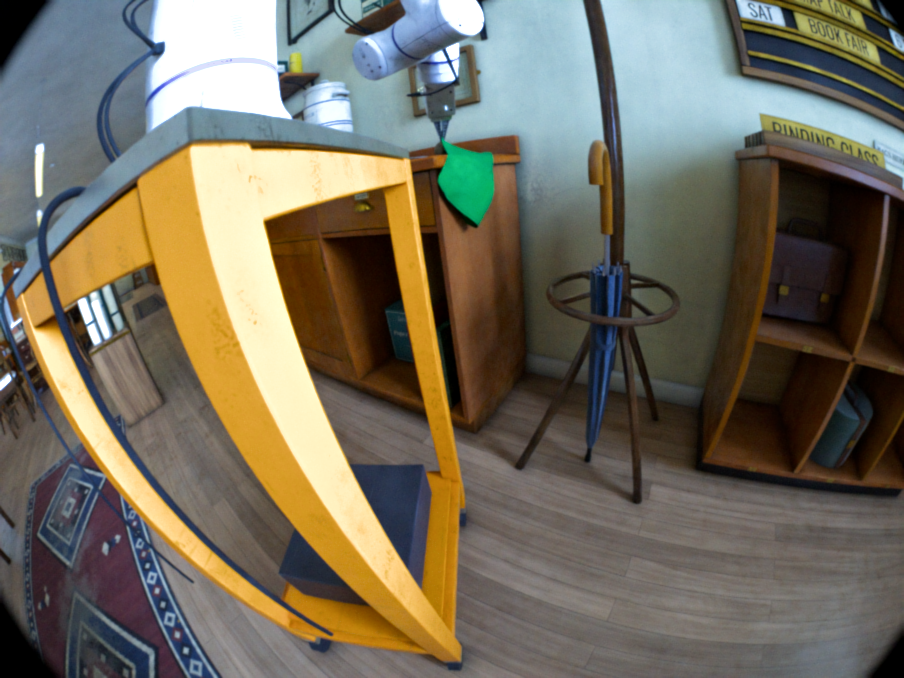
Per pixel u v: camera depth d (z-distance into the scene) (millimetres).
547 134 967
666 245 924
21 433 977
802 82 381
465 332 956
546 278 1223
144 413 1338
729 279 839
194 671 315
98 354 1060
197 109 72
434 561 535
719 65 544
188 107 68
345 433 1207
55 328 144
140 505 219
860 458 457
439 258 1167
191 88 166
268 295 128
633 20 609
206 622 472
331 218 998
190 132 72
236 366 114
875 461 372
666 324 1033
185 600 511
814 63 314
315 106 1099
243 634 476
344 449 1129
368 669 454
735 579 476
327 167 191
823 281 488
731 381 673
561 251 1142
